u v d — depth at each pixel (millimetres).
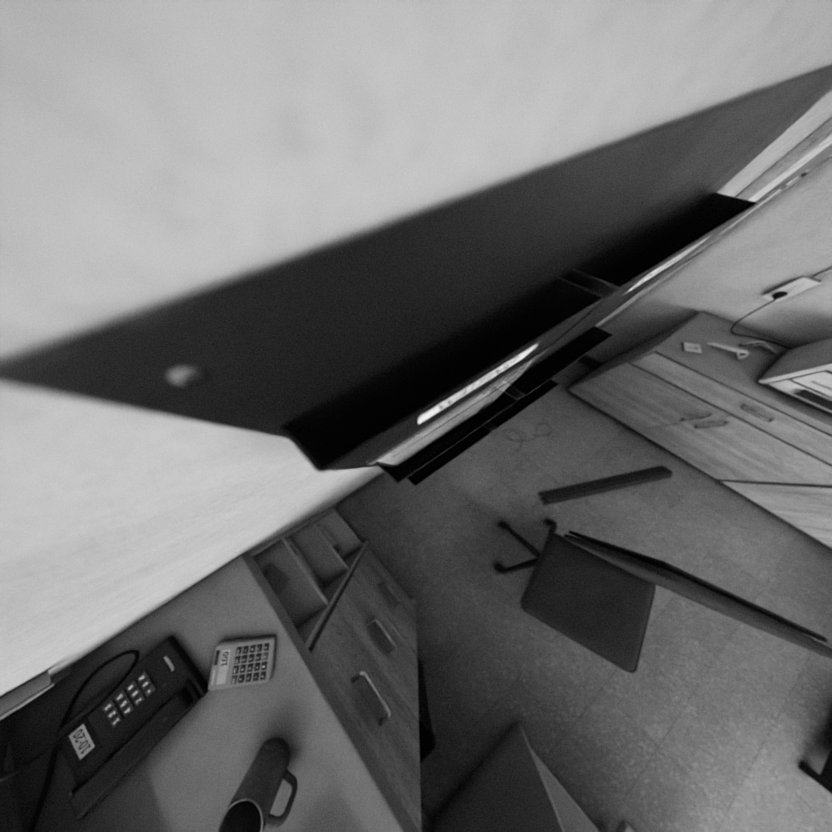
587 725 1023
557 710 1046
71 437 59
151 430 72
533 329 215
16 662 223
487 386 190
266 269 50
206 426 86
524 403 692
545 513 1425
